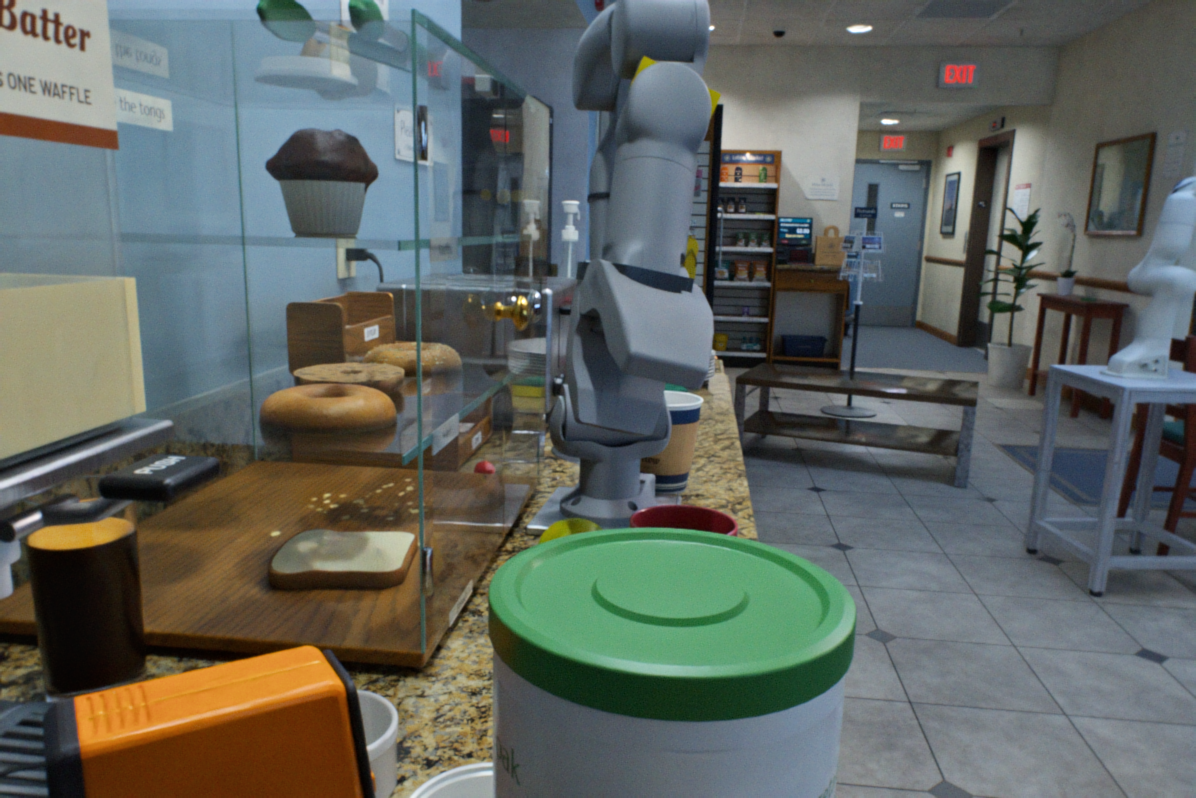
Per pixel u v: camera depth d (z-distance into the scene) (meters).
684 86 0.681
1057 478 4.669
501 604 0.254
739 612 0.257
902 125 10.717
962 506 4.150
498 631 0.249
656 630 0.245
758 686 0.221
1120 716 2.369
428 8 1.830
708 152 5.750
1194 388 3.002
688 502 1.038
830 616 0.251
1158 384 3.042
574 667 0.225
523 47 4.394
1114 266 6.331
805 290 7.754
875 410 6.307
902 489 4.397
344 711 0.328
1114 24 6.518
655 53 0.701
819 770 0.244
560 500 0.969
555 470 1.157
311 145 0.620
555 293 1.343
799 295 8.159
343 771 0.332
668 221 0.670
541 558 0.292
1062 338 6.945
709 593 0.266
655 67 0.682
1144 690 2.508
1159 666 2.651
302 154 0.619
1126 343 6.100
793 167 7.950
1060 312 7.230
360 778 0.338
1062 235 7.266
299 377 0.771
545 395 1.343
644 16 0.689
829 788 0.253
